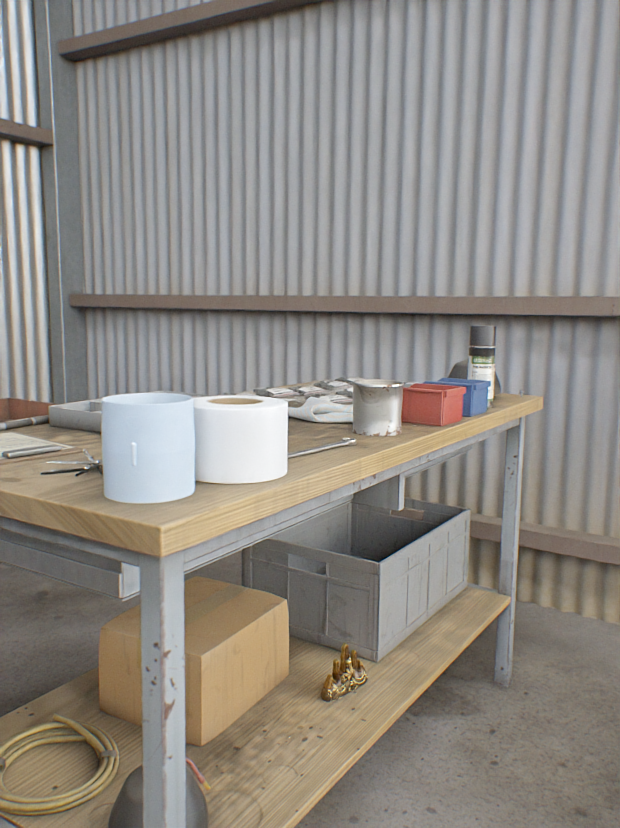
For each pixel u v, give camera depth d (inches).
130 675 56.73
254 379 132.11
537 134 100.79
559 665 90.44
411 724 77.27
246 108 125.38
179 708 36.71
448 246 109.38
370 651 67.25
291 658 67.84
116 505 35.80
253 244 128.62
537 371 104.13
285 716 58.42
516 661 91.21
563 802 65.87
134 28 131.54
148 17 129.54
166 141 136.14
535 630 99.95
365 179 115.08
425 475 115.47
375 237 115.63
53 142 143.40
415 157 110.58
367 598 66.88
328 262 120.87
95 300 145.50
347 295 119.03
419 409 61.24
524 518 107.66
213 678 54.59
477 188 105.45
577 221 99.26
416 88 109.23
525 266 103.55
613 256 96.97
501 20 101.67
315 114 118.93
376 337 117.59
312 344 124.43
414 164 110.79
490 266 106.16
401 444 52.33
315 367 124.01
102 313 151.35
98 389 153.87
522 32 100.36
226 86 127.80
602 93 95.53
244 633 57.82
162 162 137.54
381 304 111.46
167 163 136.39
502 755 72.35
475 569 113.15
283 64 121.11
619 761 71.90
